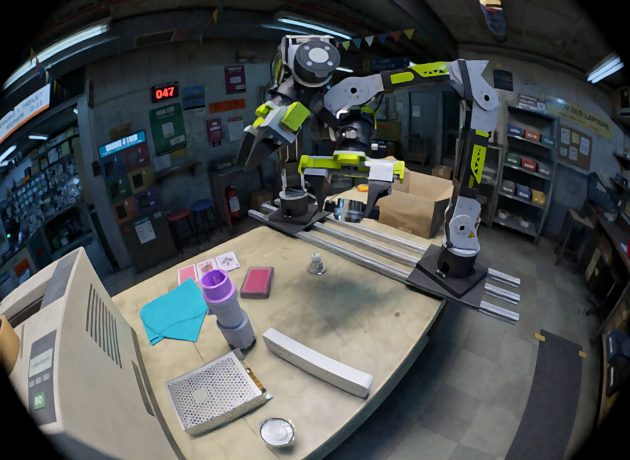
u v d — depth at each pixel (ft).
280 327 1.366
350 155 1.190
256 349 1.206
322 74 0.814
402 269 1.804
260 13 4.867
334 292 1.639
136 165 5.601
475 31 4.718
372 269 1.830
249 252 2.172
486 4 1.606
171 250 7.485
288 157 2.128
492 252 6.474
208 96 7.384
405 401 2.943
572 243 5.419
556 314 3.334
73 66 1.938
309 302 1.562
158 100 5.869
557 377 1.844
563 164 5.078
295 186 2.383
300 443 0.682
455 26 4.945
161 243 7.108
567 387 1.416
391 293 1.574
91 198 5.465
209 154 8.386
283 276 1.834
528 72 4.653
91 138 4.447
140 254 6.524
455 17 4.215
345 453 2.189
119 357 0.678
